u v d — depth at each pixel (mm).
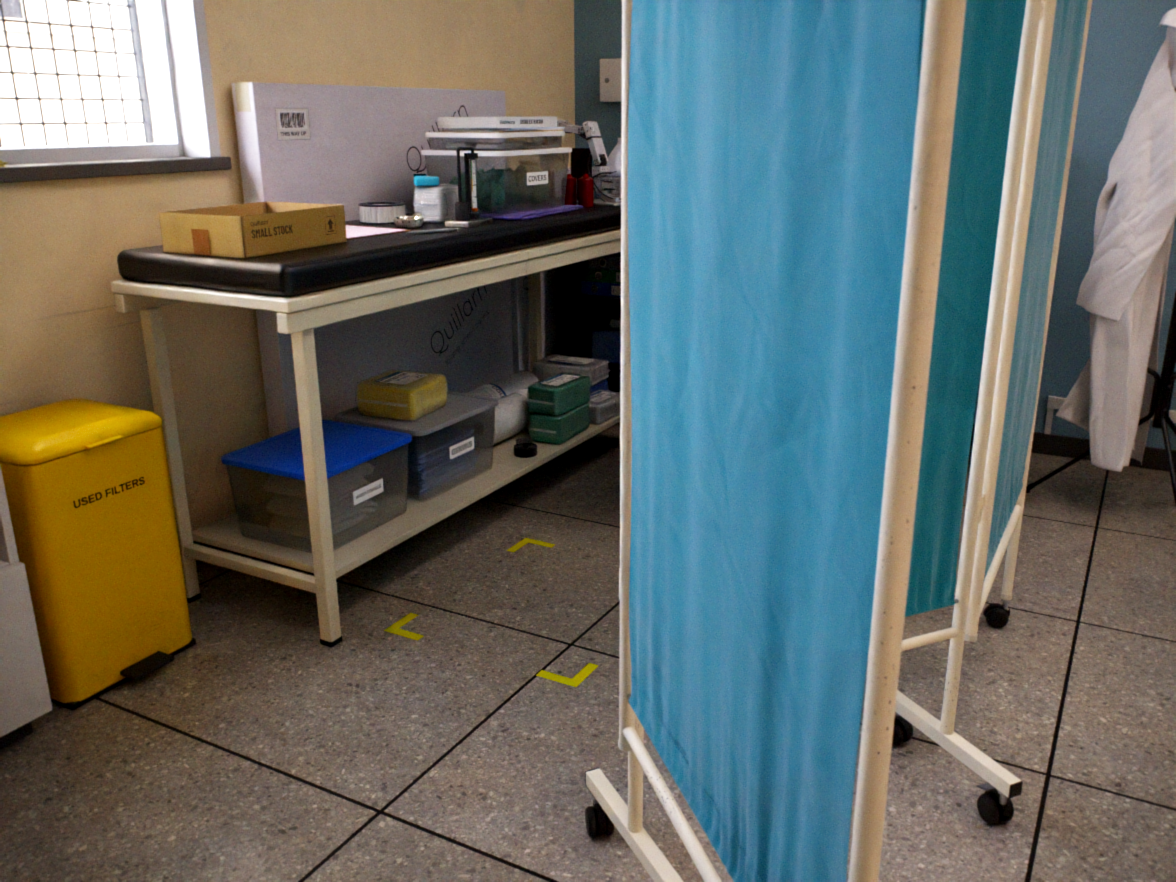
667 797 1306
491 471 2922
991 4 1409
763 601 963
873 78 707
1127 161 2774
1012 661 2225
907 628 2370
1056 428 3546
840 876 870
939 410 1580
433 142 3205
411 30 3177
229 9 2567
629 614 1386
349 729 1989
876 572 744
